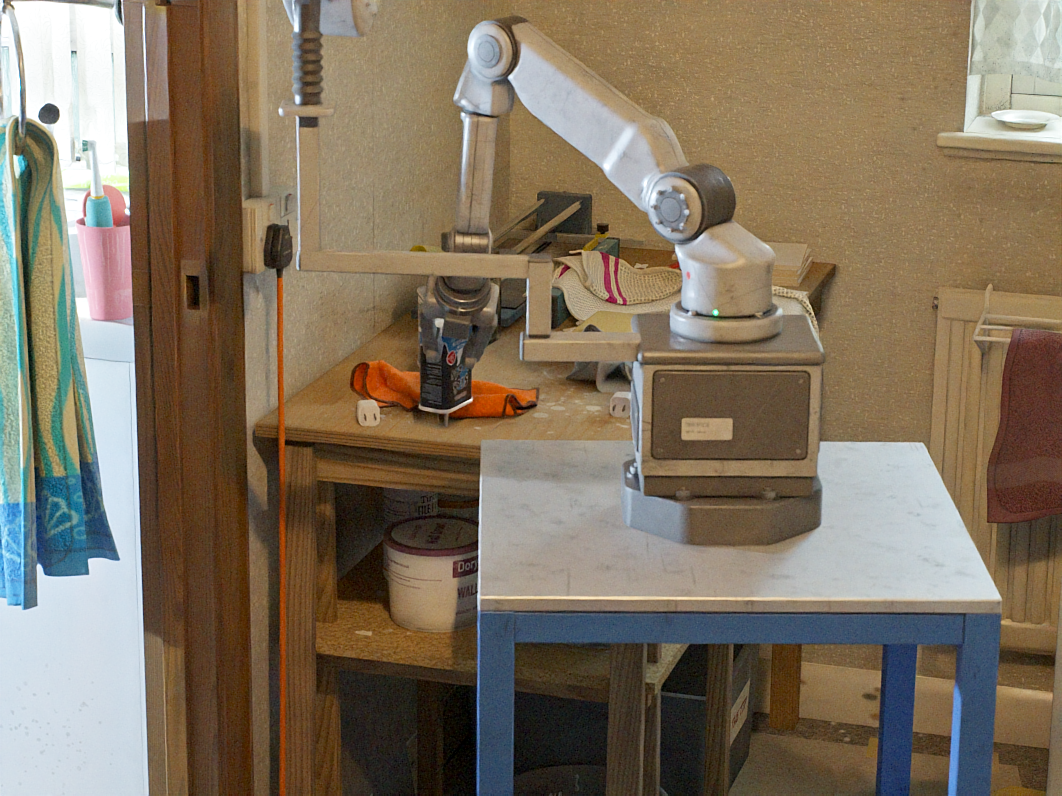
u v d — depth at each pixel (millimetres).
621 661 3448
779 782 4361
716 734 4005
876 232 4367
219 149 3305
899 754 3418
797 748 4491
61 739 3758
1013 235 4304
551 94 3056
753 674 4384
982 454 4357
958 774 2874
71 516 3365
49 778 3782
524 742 4196
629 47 4404
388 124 3921
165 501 3420
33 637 3727
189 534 3436
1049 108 4413
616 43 4408
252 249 3394
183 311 3352
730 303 2954
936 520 3057
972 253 4331
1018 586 4396
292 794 3632
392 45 3907
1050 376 4124
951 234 4333
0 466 3351
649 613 2821
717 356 2928
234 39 3304
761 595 2823
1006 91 4426
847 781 4368
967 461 4364
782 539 2983
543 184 4510
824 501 3118
